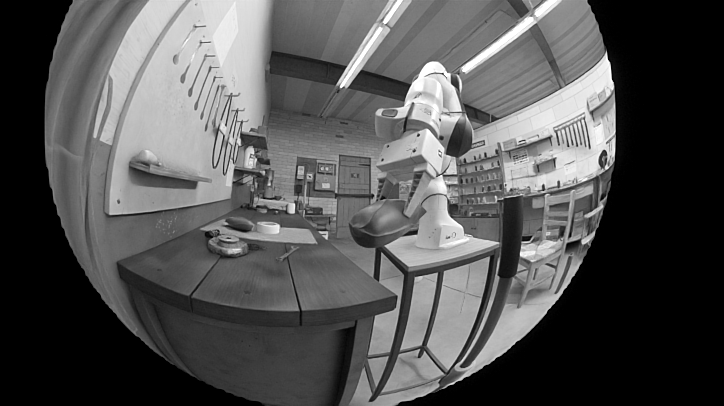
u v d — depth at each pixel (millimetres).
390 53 2457
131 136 250
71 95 74
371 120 4824
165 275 191
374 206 216
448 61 2420
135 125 262
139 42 238
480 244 426
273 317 200
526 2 1056
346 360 204
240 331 201
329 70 2772
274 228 764
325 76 2712
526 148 1823
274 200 2793
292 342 219
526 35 1480
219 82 770
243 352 170
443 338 511
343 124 4775
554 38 1219
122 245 177
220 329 187
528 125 1827
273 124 4275
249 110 1749
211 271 288
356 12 1859
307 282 333
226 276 288
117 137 210
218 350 150
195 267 278
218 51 713
